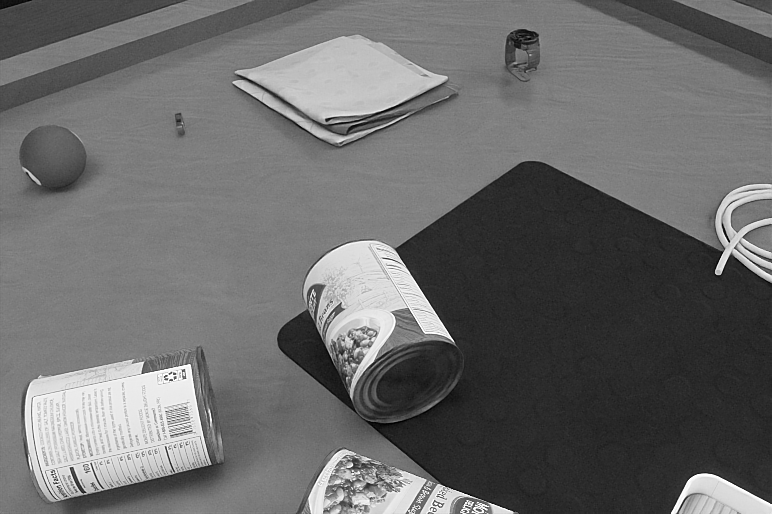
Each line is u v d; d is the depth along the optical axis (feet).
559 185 2.290
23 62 2.644
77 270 2.055
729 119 2.573
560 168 2.375
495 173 2.358
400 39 3.009
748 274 2.004
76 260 2.084
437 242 2.107
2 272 2.051
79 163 2.257
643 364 1.786
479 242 2.105
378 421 1.640
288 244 2.125
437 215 2.212
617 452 1.612
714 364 1.784
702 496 1.021
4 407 1.725
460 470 1.585
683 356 1.802
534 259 2.053
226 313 1.934
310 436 1.664
